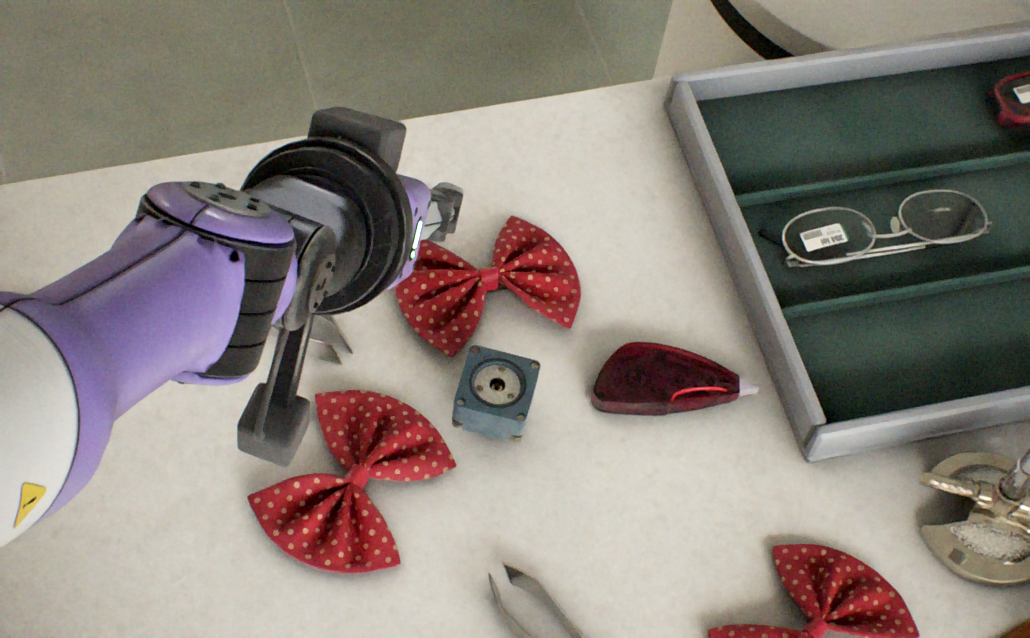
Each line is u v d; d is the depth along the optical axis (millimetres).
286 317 515
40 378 345
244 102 2026
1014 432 854
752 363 860
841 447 821
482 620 762
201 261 441
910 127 960
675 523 802
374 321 849
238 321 463
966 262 907
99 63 2036
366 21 2127
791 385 830
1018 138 965
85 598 746
